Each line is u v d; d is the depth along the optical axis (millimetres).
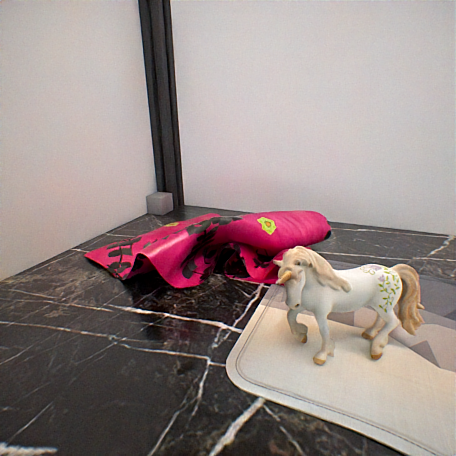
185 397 234
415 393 232
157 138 623
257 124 574
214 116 603
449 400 229
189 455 195
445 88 451
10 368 266
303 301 244
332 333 293
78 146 479
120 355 275
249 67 549
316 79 512
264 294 358
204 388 241
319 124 531
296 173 572
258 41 530
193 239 351
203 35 564
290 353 270
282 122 555
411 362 259
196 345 284
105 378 252
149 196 627
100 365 265
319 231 436
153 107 605
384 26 457
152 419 218
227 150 613
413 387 237
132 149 584
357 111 503
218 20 546
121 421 217
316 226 435
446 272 395
